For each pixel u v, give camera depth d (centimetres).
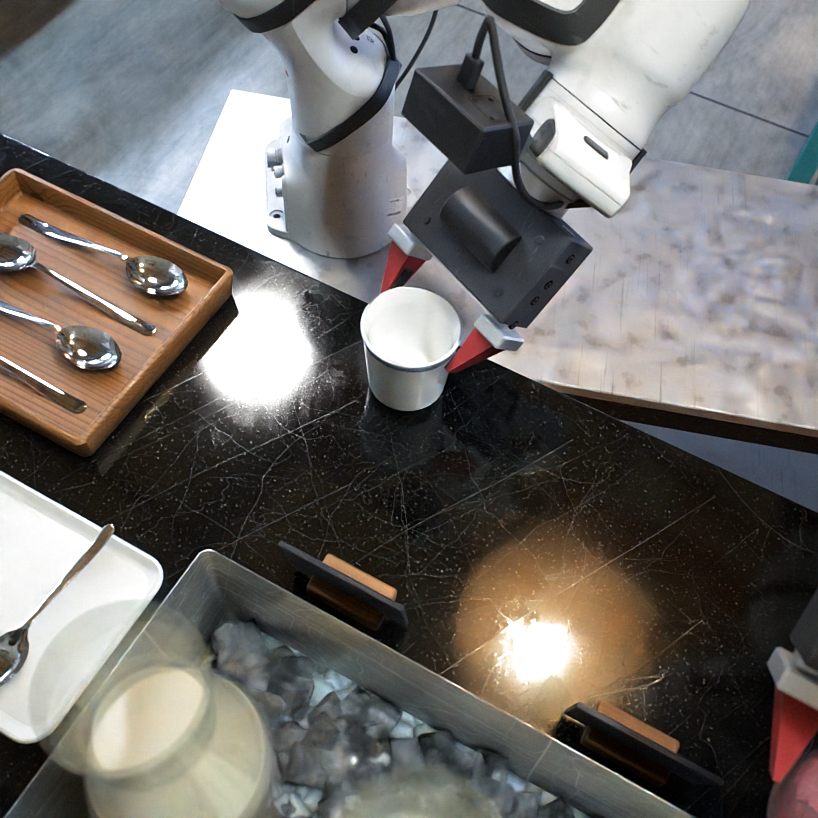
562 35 58.3
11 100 218.4
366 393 76.0
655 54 57.3
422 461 72.8
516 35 62.2
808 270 108.9
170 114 219.1
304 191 100.0
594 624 66.3
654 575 68.6
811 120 232.4
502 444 74.1
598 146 58.6
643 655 65.2
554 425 75.4
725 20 57.2
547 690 63.5
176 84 225.1
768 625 67.0
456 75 54.3
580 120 59.3
